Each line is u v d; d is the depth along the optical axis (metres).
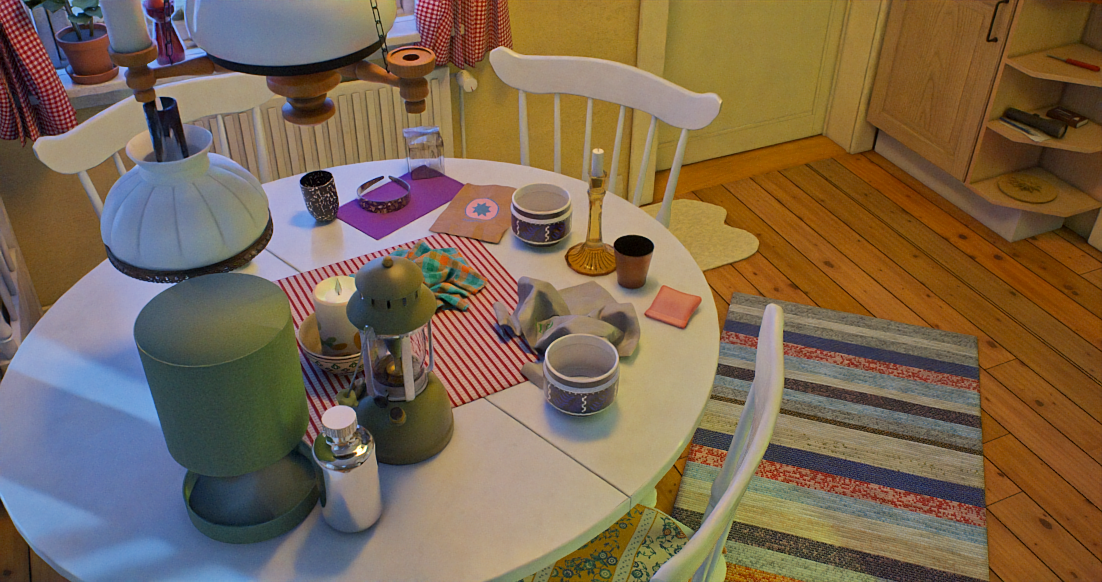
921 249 3.433
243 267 2.017
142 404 1.693
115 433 1.637
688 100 2.326
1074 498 2.534
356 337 1.722
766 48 3.721
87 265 2.893
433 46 2.865
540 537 1.473
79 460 1.588
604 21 3.173
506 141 3.267
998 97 3.277
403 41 2.815
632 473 1.577
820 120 4.038
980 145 3.374
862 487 2.549
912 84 3.594
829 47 3.844
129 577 1.409
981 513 2.484
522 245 2.090
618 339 1.826
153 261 1.513
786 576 2.326
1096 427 2.741
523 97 2.524
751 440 1.452
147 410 1.681
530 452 1.612
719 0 3.513
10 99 2.425
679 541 1.823
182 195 1.517
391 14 1.425
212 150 2.797
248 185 1.592
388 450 1.571
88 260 2.886
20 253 2.655
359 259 2.039
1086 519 2.479
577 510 1.515
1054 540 2.426
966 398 2.821
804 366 2.926
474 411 1.687
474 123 3.178
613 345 1.822
